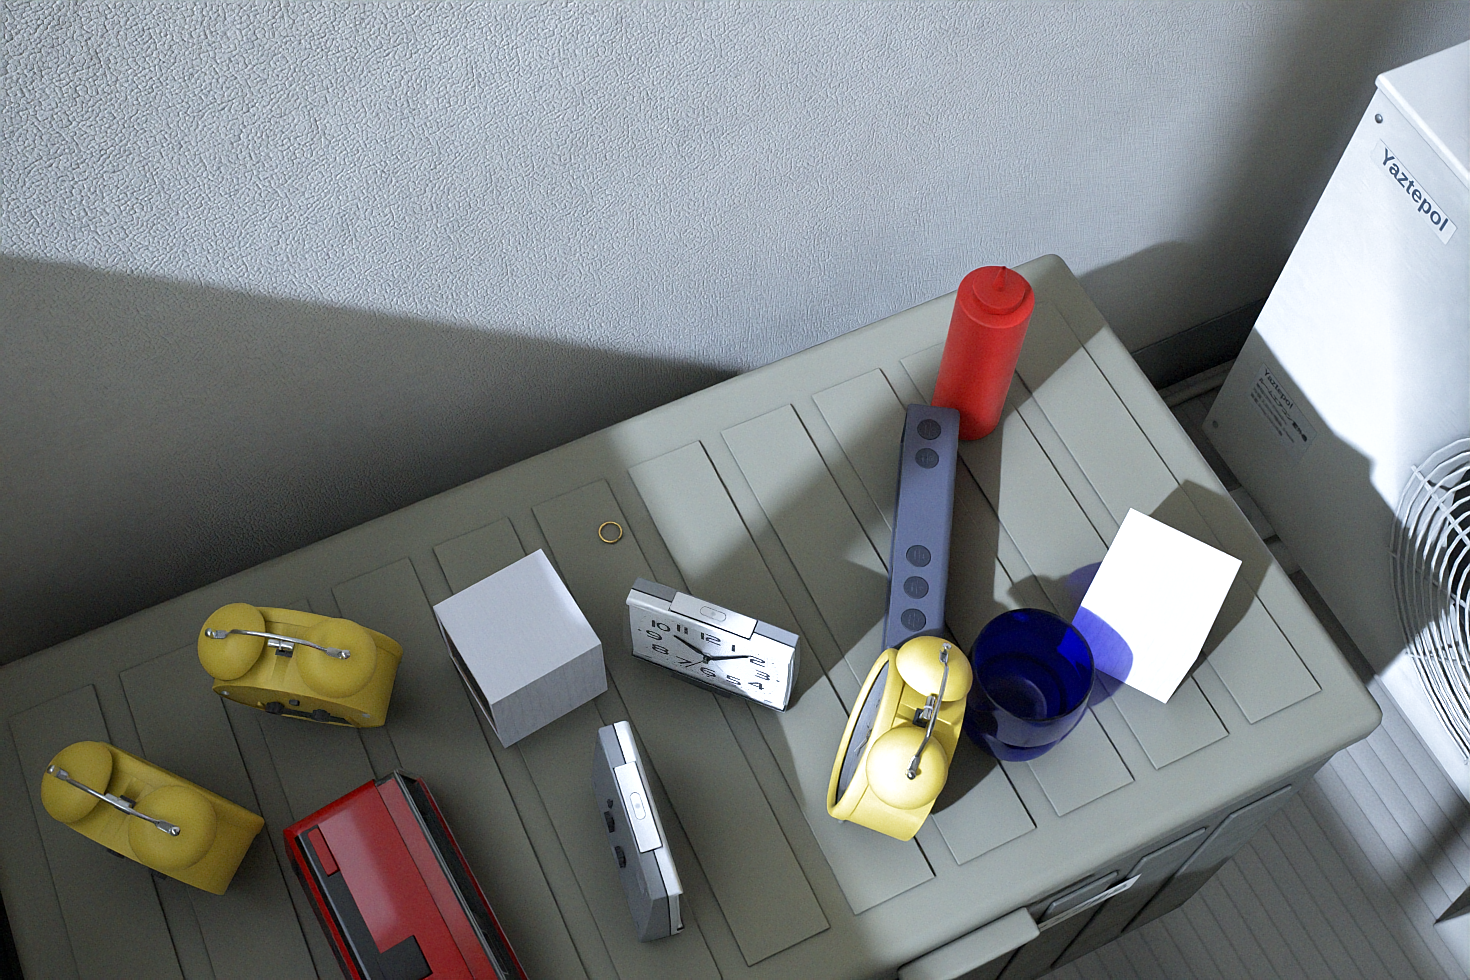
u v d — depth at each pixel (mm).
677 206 1242
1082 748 1158
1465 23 1562
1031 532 1242
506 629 1104
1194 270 1747
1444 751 1615
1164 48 1363
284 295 1125
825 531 1240
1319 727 1171
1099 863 1130
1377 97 1344
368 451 1329
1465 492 1757
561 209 1183
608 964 1083
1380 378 1483
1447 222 1323
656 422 1288
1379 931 1661
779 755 1153
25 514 1197
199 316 1104
